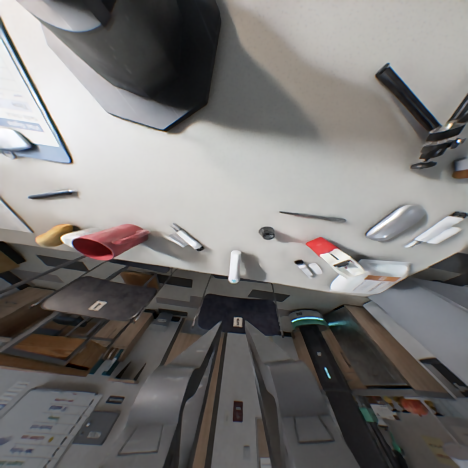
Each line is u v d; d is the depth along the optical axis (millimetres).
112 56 115
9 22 140
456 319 867
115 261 841
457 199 227
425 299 1017
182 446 51
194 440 53
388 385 1187
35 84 169
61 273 1763
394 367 1200
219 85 160
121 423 1393
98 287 723
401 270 302
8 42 147
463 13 122
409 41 133
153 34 112
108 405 1478
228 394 1740
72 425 1323
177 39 131
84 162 225
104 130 195
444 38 131
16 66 158
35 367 647
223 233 306
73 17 94
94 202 274
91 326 2026
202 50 139
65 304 617
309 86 156
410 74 146
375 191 227
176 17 122
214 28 130
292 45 139
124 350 1776
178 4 123
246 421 1568
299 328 1848
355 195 233
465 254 1144
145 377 1730
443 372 1125
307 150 196
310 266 357
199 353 72
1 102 179
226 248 336
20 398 1401
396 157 195
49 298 611
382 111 165
